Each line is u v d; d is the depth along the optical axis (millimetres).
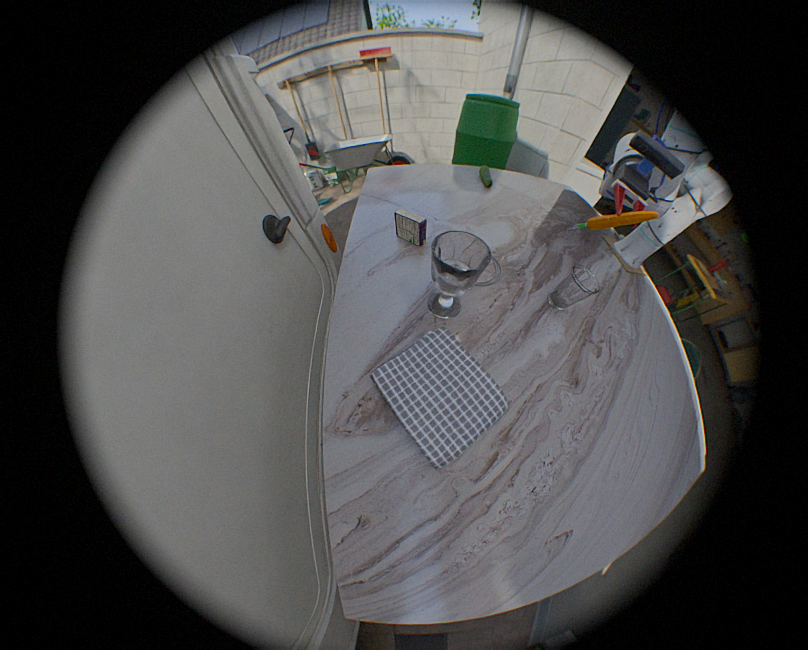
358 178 2093
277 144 182
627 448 190
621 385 243
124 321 51
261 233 222
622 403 228
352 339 309
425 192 508
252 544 112
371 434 248
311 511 266
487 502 197
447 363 225
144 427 57
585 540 133
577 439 218
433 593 129
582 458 203
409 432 185
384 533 183
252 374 215
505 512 186
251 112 108
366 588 134
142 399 61
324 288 474
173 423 87
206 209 117
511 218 446
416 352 235
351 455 235
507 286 343
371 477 222
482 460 225
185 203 89
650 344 269
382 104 1171
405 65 750
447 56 638
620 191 149
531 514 178
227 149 111
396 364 226
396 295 341
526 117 616
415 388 214
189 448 96
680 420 174
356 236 421
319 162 1791
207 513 82
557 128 467
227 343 174
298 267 345
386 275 362
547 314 315
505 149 767
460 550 165
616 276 361
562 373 267
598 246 414
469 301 331
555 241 409
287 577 125
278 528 169
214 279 150
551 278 352
